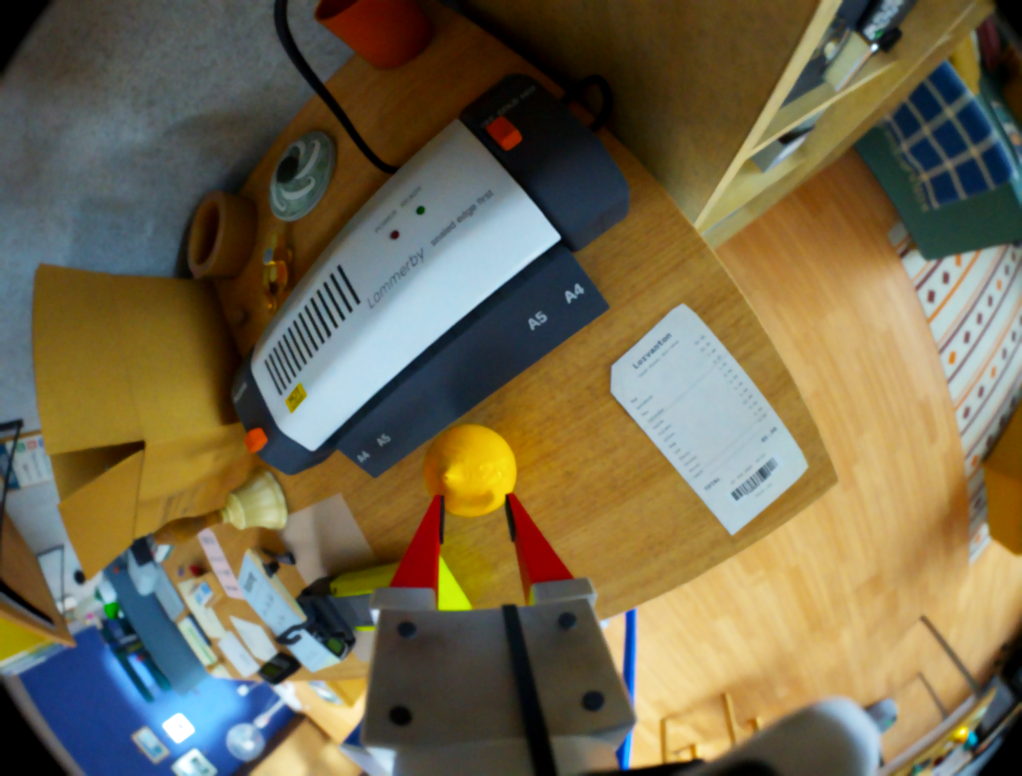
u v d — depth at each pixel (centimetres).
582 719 6.7
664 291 22.8
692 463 23.3
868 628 85.2
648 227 22.5
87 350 16.0
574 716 6.8
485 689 7.6
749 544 22.6
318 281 21.4
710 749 109.1
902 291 76.8
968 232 40.8
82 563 14.7
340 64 28.7
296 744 168.1
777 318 92.6
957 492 70.6
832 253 84.4
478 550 28.5
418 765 5.0
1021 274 45.6
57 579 40.5
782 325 92.3
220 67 18.6
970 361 66.4
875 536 85.4
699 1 8.0
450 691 7.4
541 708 6.5
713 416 22.6
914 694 67.7
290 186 28.1
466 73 24.5
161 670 53.9
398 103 26.4
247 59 20.2
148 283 25.7
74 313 15.1
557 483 26.1
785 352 92.8
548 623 10.0
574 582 12.7
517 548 16.9
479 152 17.6
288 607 38.2
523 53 28.8
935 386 74.6
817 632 93.2
